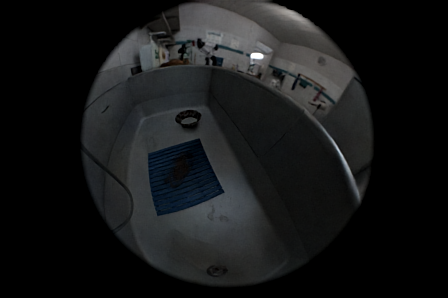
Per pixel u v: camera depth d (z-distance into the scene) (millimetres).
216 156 397
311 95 1323
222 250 137
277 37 952
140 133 357
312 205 95
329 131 366
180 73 357
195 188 274
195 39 841
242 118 297
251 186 328
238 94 278
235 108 321
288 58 1341
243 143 330
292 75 1556
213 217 227
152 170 259
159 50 296
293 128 140
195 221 202
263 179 258
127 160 223
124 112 217
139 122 382
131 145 277
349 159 193
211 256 111
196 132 463
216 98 473
